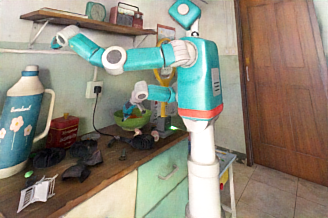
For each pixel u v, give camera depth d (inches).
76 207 22.93
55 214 21.11
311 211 64.59
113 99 48.49
